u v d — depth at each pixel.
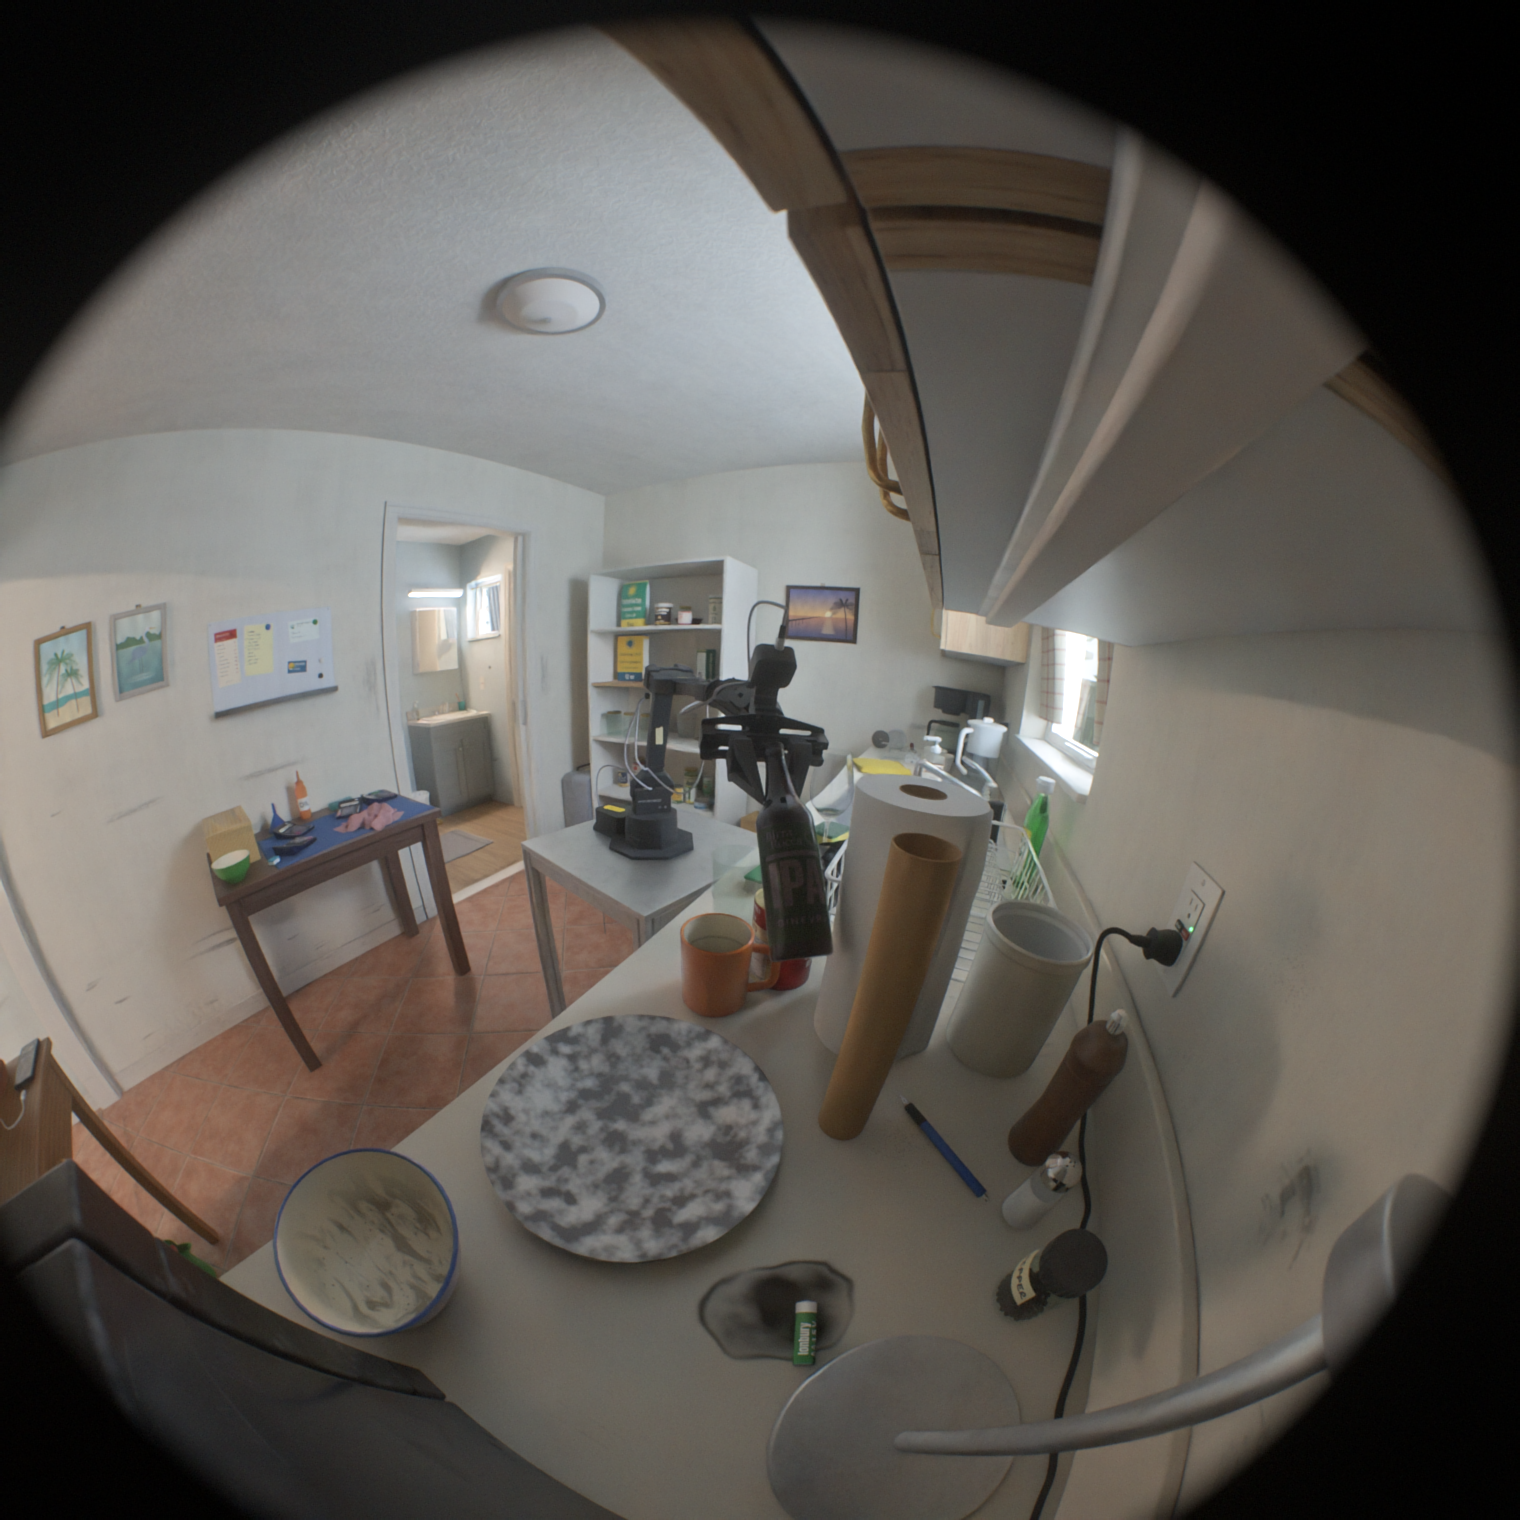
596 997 0.522
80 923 0.548
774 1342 0.184
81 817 0.552
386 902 1.941
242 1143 0.768
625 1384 0.151
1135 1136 0.232
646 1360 0.170
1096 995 0.419
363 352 0.613
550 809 2.901
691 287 0.658
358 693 1.600
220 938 1.158
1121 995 0.359
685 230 0.428
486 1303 0.189
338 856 1.237
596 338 0.881
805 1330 0.184
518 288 0.552
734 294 0.687
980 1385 0.119
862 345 0.083
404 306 0.491
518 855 2.972
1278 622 0.136
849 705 2.329
